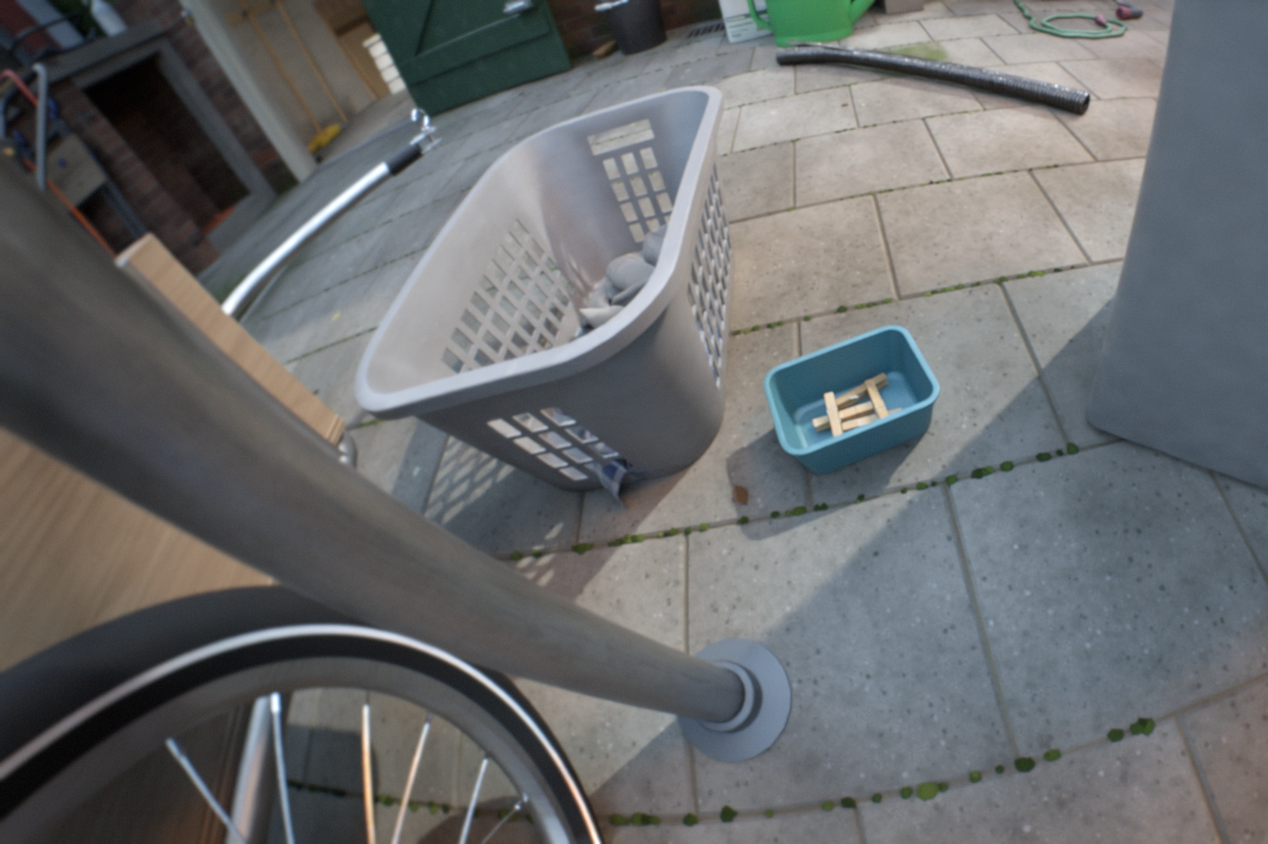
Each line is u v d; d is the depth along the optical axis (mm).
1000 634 470
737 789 376
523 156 660
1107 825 353
